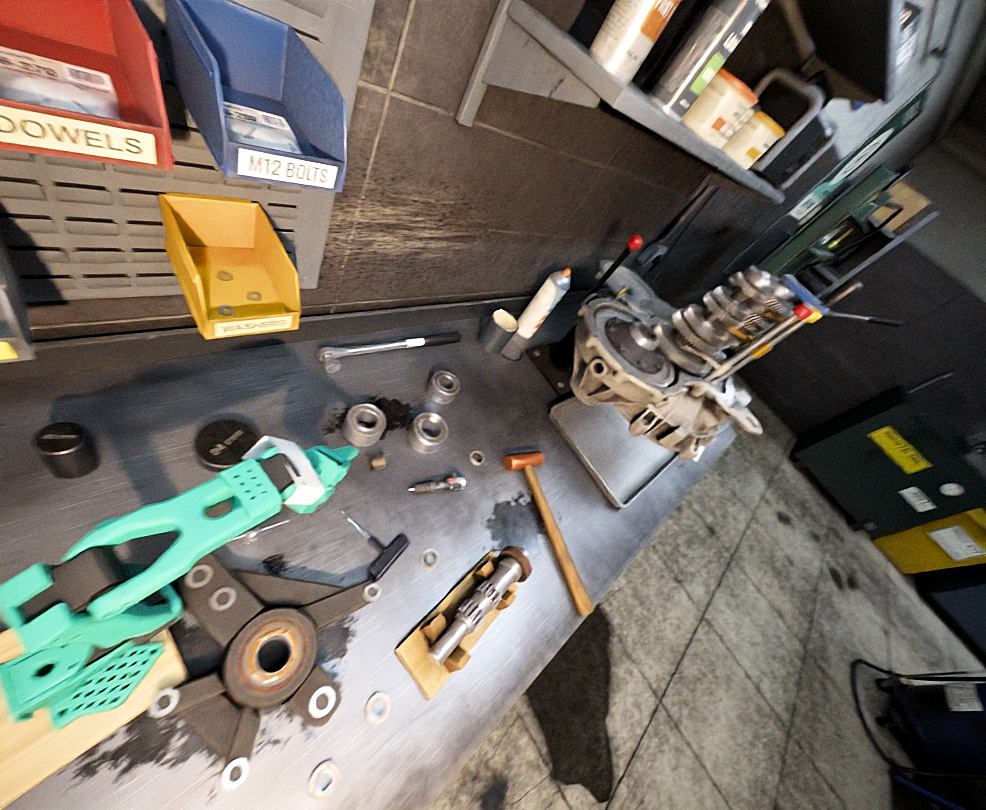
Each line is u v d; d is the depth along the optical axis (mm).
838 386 3895
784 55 967
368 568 591
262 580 497
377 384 805
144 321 580
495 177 747
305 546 568
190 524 306
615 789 1384
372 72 486
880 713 2270
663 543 2243
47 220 410
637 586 1967
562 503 854
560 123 730
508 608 658
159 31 352
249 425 610
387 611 569
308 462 401
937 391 3430
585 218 1058
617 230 1227
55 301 492
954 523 3148
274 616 469
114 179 418
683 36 602
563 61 465
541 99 662
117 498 499
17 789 338
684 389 737
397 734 493
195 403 612
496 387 977
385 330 909
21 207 395
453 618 595
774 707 1929
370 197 628
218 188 482
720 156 687
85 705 370
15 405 505
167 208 438
